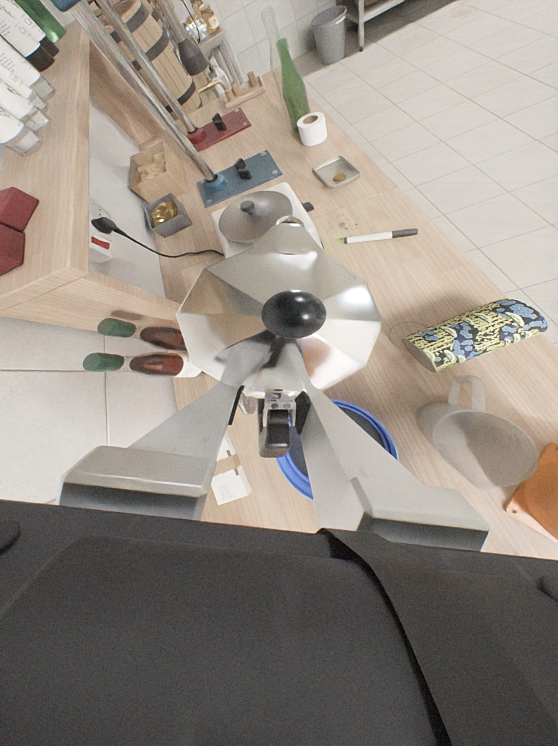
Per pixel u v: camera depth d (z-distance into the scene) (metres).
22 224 0.295
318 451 0.091
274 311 0.092
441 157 1.522
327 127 0.664
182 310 0.122
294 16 2.185
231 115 0.821
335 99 2.038
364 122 1.838
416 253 0.462
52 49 0.571
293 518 0.373
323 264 0.132
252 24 2.173
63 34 0.631
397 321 0.429
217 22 1.413
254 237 0.423
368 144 1.747
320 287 0.125
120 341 0.482
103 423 0.379
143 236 0.672
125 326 0.332
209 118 0.874
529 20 1.697
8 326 0.330
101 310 0.354
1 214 0.278
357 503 0.056
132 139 0.943
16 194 0.291
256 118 0.783
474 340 0.321
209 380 0.501
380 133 1.749
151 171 0.726
